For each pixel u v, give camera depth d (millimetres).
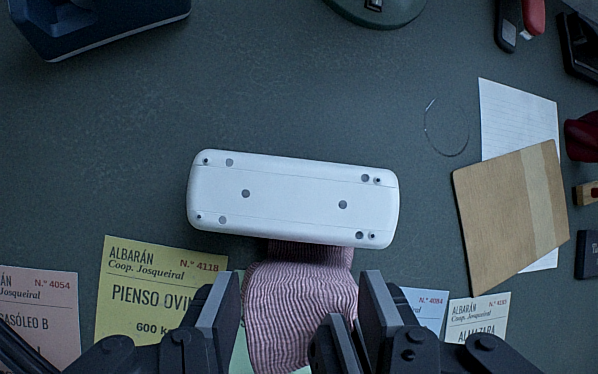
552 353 389
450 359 78
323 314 155
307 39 305
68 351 235
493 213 351
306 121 301
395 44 331
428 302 327
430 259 330
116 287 250
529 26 326
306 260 260
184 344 79
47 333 231
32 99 237
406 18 321
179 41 273
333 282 183
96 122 253
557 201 388
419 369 70
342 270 224
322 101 306
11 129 232
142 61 264
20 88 234
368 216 205
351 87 314
